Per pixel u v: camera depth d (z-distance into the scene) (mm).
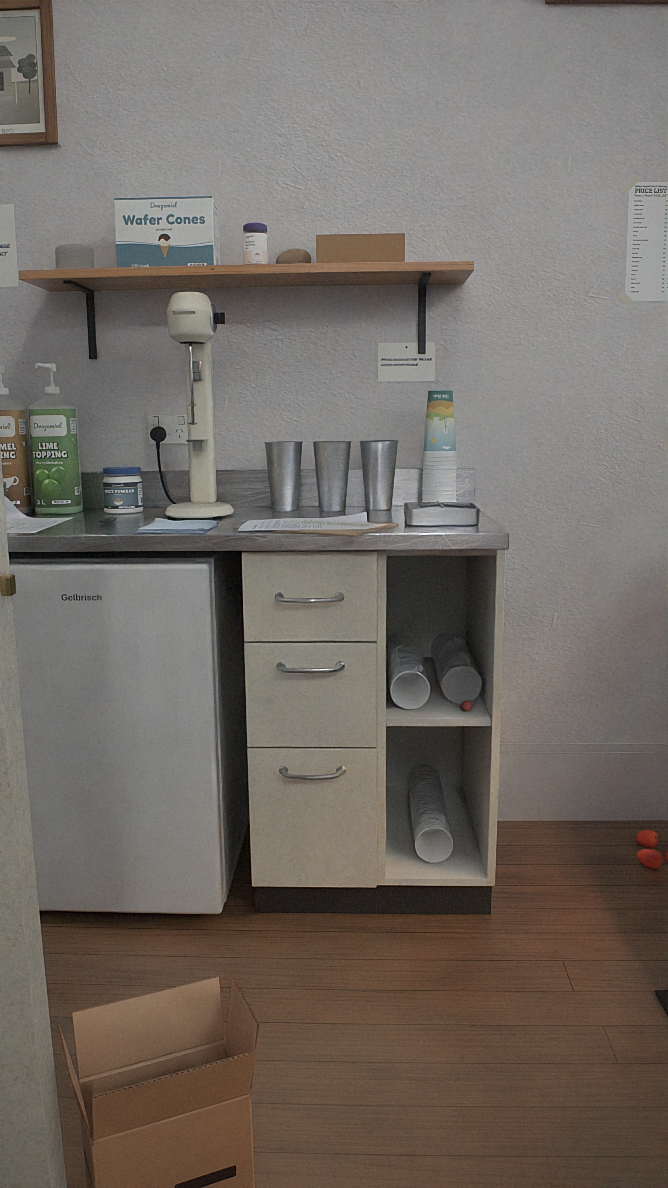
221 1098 1043
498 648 1938
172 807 1996
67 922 2092
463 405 2391
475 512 1958
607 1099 1518
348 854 2025
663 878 2262
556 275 2317
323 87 2248
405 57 2227
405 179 2285
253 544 1868
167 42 2240
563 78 2222
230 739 2191
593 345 2347
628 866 2327
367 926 2069
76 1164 1392
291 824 2016
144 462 2453
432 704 2085
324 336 2369
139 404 2422
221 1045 1152
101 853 2025
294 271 2129
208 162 2294
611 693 2530
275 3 2213
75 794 1999
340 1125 1472
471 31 2209
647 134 2240
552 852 2411
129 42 2243
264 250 2191
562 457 2407
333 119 2262
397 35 2217
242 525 1981
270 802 2007
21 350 2406
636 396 2368
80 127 2288
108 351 2398
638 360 2350
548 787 2584
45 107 2262
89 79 2264
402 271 2123
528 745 2565
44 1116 958
